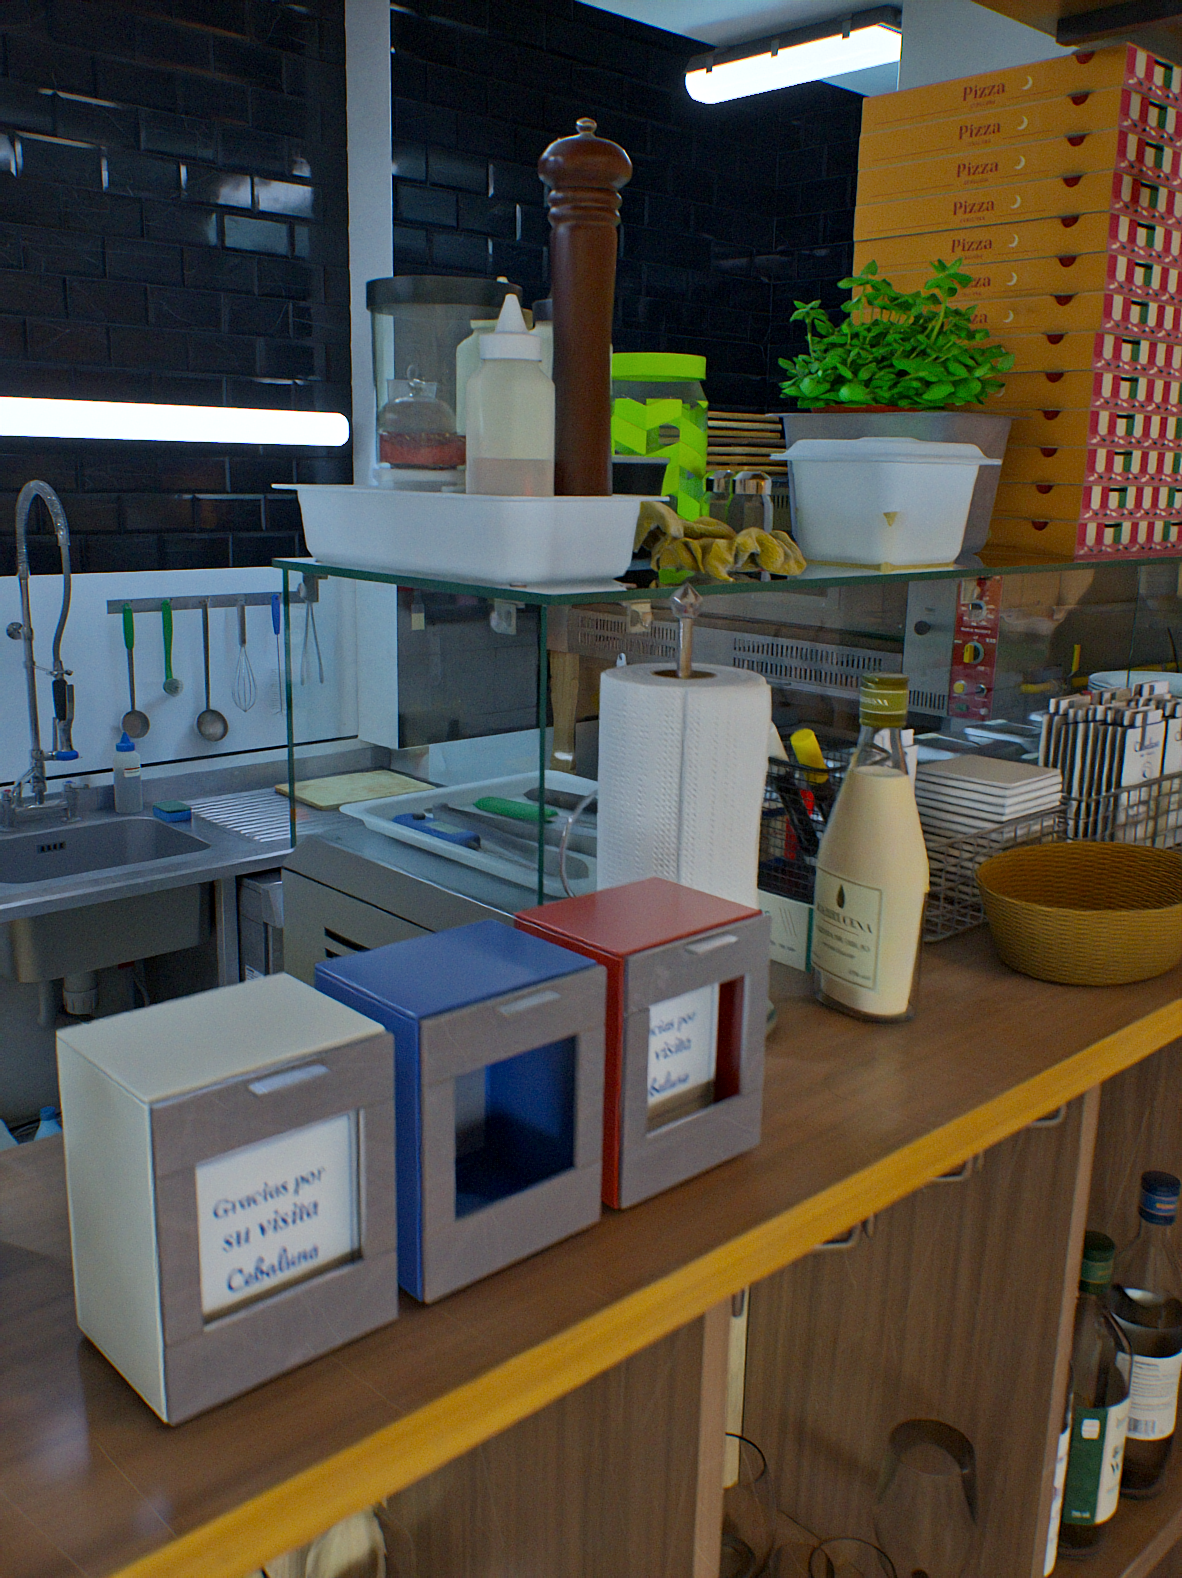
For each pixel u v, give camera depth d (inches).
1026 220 59.26
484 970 24.92
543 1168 27.51
